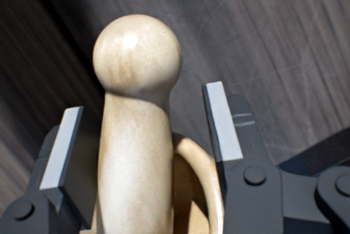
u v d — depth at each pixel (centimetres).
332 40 16.9
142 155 10.1
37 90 16.2
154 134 10.1
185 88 16.9
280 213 6.8
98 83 16.7
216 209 9.9
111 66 9.1
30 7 15.1
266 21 16.3
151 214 10.9
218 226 9.6
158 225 11.2
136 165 10.2
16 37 15.4
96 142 12.0
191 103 17.2
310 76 17.3
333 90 17.7
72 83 16.3
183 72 16.6
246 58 16.7
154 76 9.2
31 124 16.7
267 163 7.8
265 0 16.0
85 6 15.3
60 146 9.9
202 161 10.9
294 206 7.4
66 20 15.4
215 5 15.9
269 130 18.0
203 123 17.5
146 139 10.0
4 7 15.0
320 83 17.5
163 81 9.4
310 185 7.7
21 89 16.1
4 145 16.9
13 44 15.5
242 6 16.0
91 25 15.6
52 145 10.7
